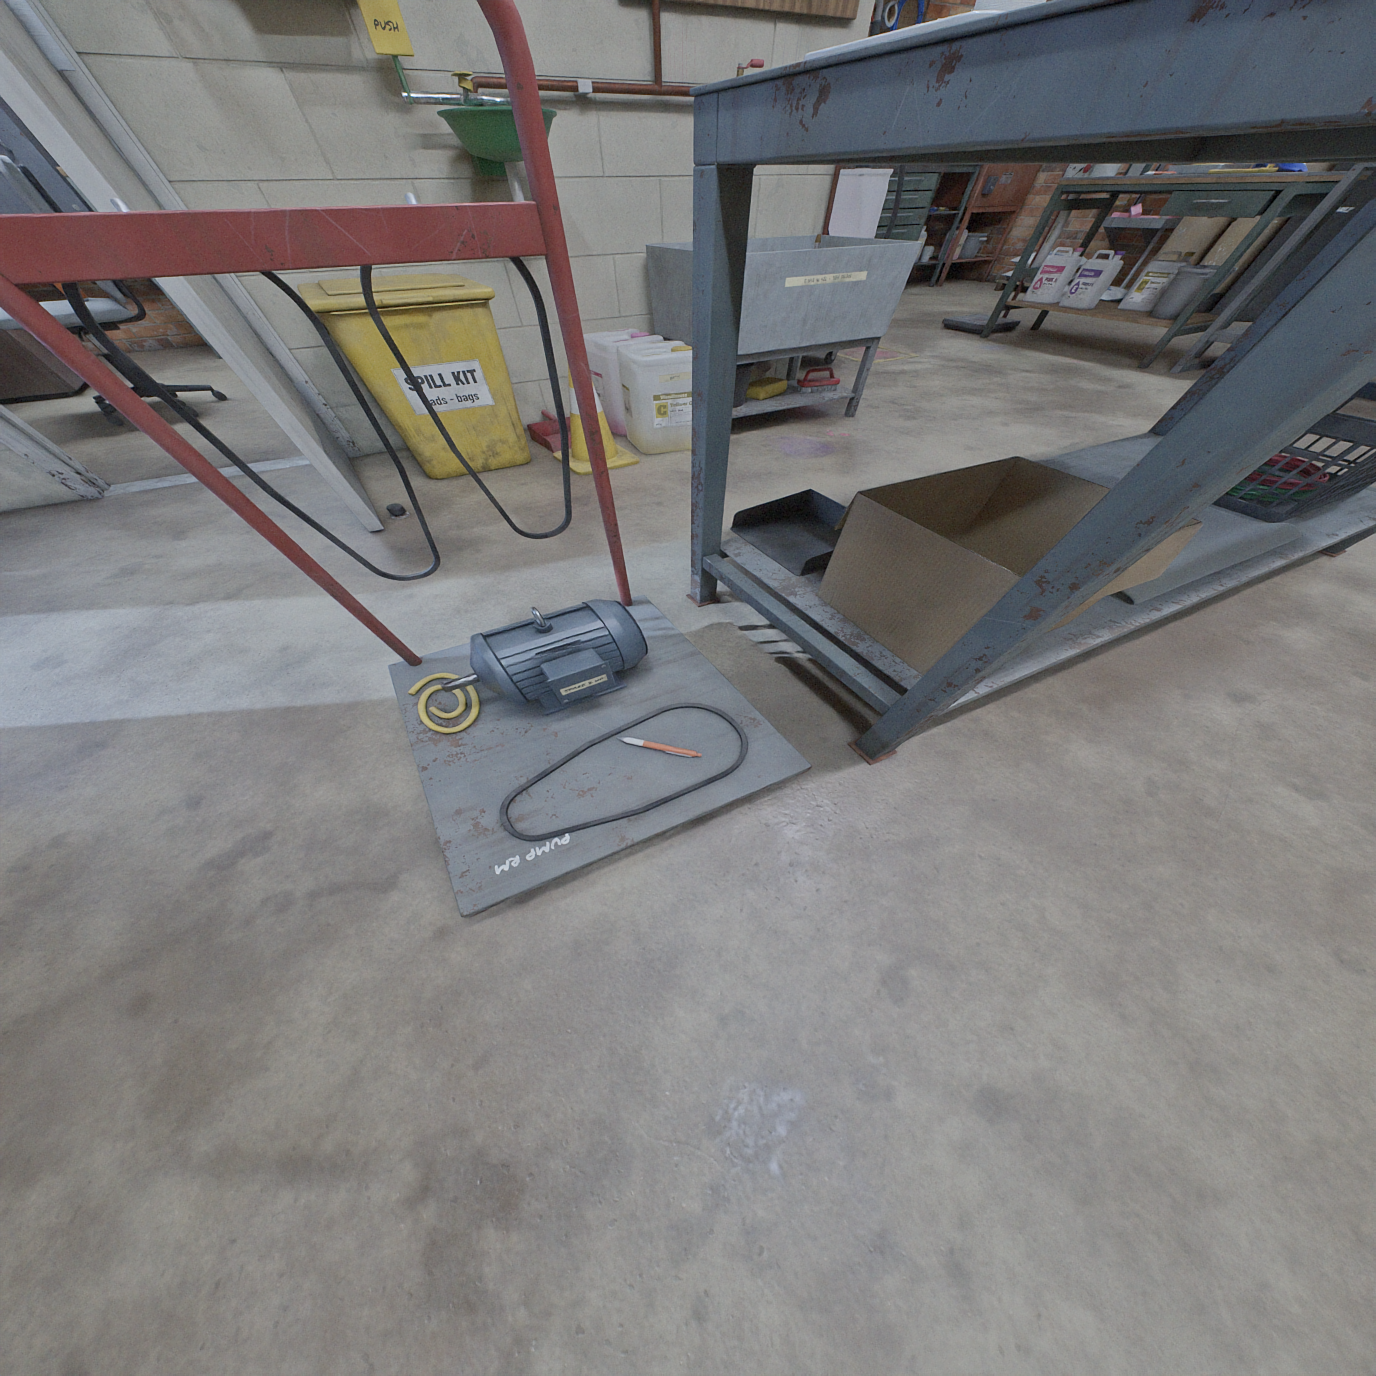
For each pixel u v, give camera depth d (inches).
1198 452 11.17
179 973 24.07
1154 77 9.04
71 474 59.17
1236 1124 19.75
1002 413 80.60
